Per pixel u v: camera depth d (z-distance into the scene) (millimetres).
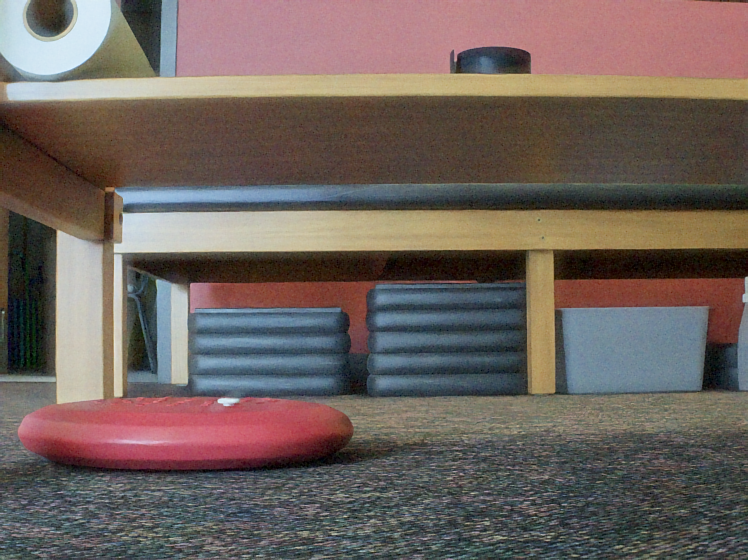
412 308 2751
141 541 638
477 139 1124
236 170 1302
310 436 1042
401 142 1138
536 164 1278
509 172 1336
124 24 984
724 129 1065
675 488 850
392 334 2742
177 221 2581
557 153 1205
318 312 2851
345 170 1313
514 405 2210
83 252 1444
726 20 4071
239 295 3971
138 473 1005
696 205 2581
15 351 6964
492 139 1124
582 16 4060
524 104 962
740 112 985
